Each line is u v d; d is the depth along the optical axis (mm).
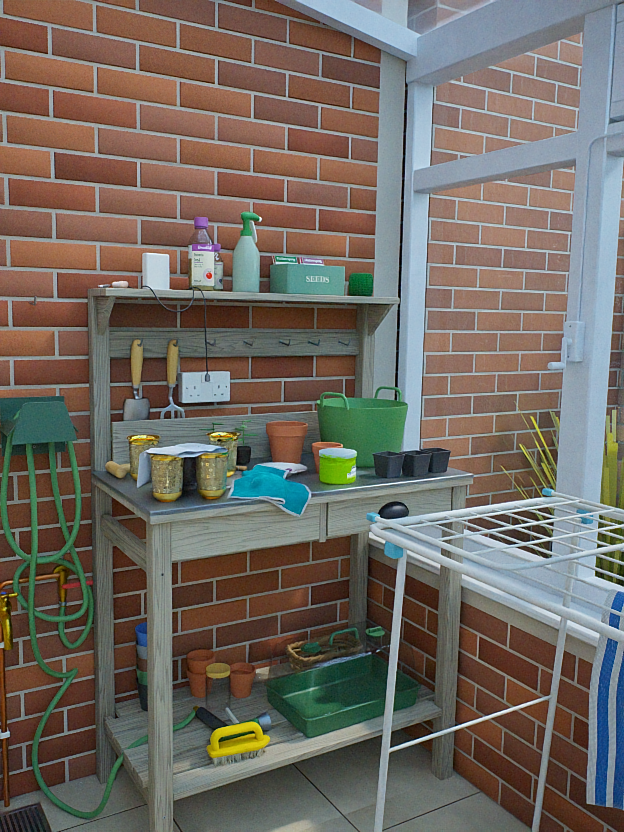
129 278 2097
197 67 2121
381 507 2001
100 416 2054
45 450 2034
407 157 2499
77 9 1946
